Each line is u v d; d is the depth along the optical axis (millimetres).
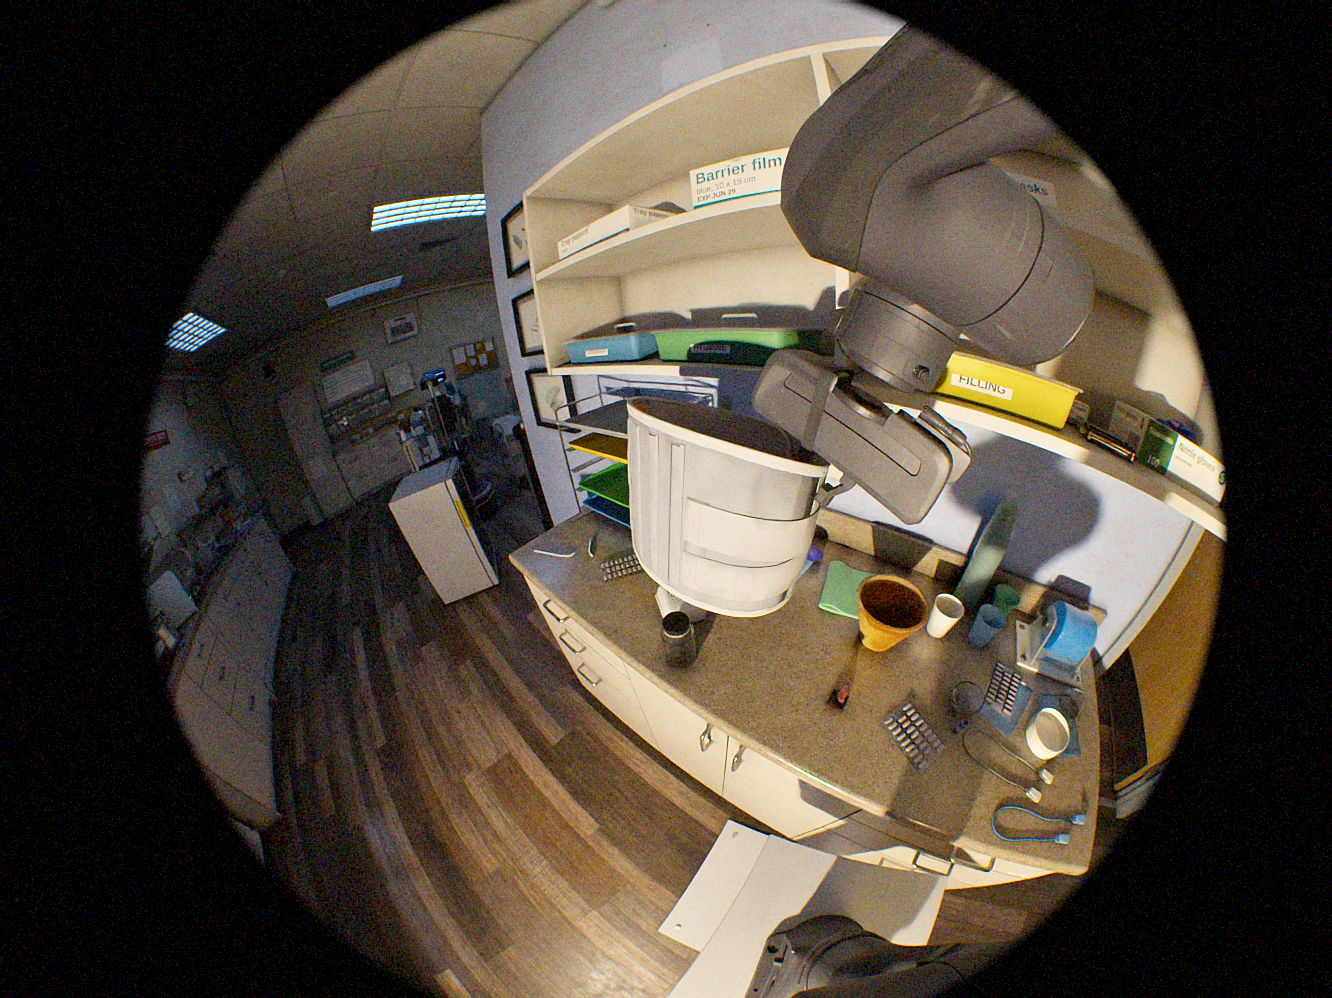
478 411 5508
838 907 247
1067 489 410
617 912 637
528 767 1132
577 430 1472
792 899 277
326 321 2737
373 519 3276
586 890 704
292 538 3132
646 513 397
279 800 527
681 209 666
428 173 1112
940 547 680
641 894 703
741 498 306
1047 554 486
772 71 191
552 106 609
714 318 800
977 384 315
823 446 282
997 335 105
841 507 845
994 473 530
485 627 1837
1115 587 351
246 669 869
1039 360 99
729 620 699
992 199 56
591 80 483
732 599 371
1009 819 226
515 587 2142
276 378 2366
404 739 1143
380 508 3531
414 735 1175
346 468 3533
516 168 885
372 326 3405
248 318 1170
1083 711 296
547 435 1740
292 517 3135
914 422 224
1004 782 283
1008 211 55
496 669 1578
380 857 588
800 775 421
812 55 138
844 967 101
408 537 1674
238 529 1482
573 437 1565
